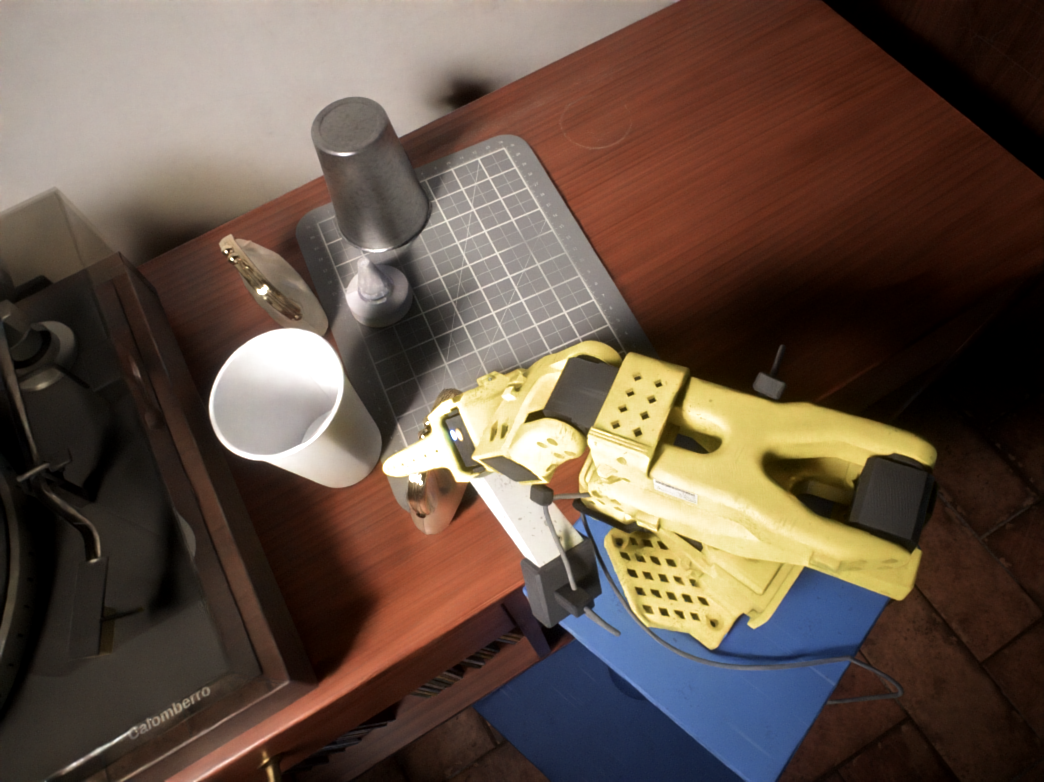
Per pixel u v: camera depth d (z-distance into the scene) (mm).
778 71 670
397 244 612
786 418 304
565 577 361
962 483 1203
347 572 501
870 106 642
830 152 624
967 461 1219
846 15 869
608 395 319
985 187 595
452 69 710
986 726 1049
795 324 555
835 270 573
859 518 280
